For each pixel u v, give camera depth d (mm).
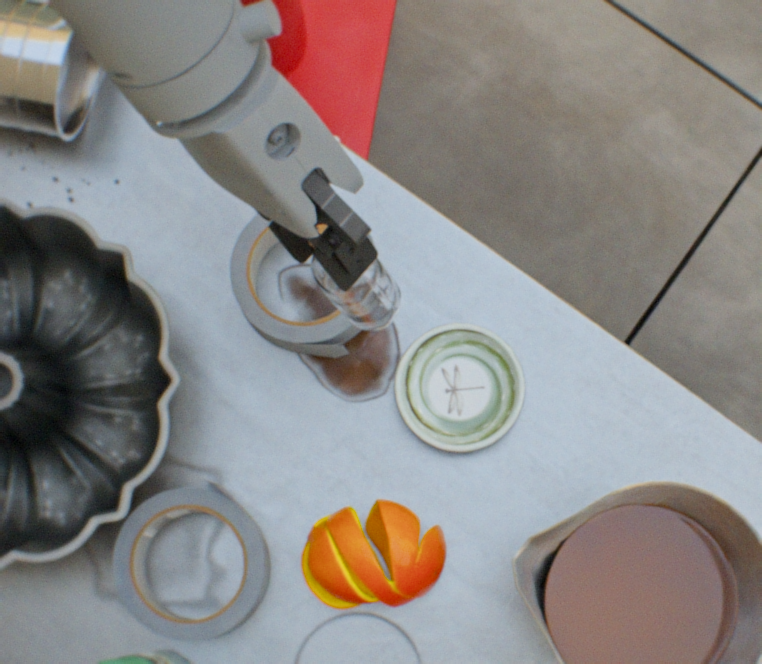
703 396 1953
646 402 1082
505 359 1065
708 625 986
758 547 925
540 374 1081
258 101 702
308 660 1034
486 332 1060
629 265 1979
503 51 2024
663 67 2034
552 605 983
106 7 624
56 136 1093
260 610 1039
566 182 1995
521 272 1095
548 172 1996
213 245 1085
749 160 2017
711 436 1081
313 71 1990
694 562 994
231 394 1065
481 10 2034
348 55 1997
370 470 1061
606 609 985
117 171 1091
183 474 1053
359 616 1042
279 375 1070
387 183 1101
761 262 1991
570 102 2016
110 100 1100
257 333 1075
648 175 2004
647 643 982
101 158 1092
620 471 1072
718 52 2044
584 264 1976
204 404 1063
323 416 1067
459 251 1095
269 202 745
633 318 1966
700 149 2015
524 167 1995
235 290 1033
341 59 1996
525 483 1066
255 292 1050
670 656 981
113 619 1031
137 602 991
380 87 1997
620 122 2015
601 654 979
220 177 769
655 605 987
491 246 1973
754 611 952
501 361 1068
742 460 1079
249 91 700
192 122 703
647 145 2012
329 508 1055
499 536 1058
